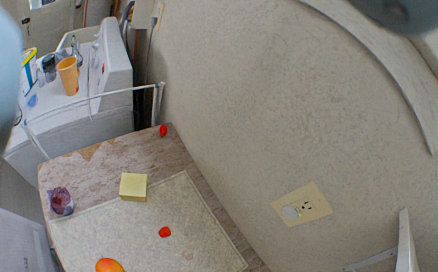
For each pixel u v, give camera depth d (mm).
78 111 389
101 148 398
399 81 80
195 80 383
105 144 411
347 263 164
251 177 323
